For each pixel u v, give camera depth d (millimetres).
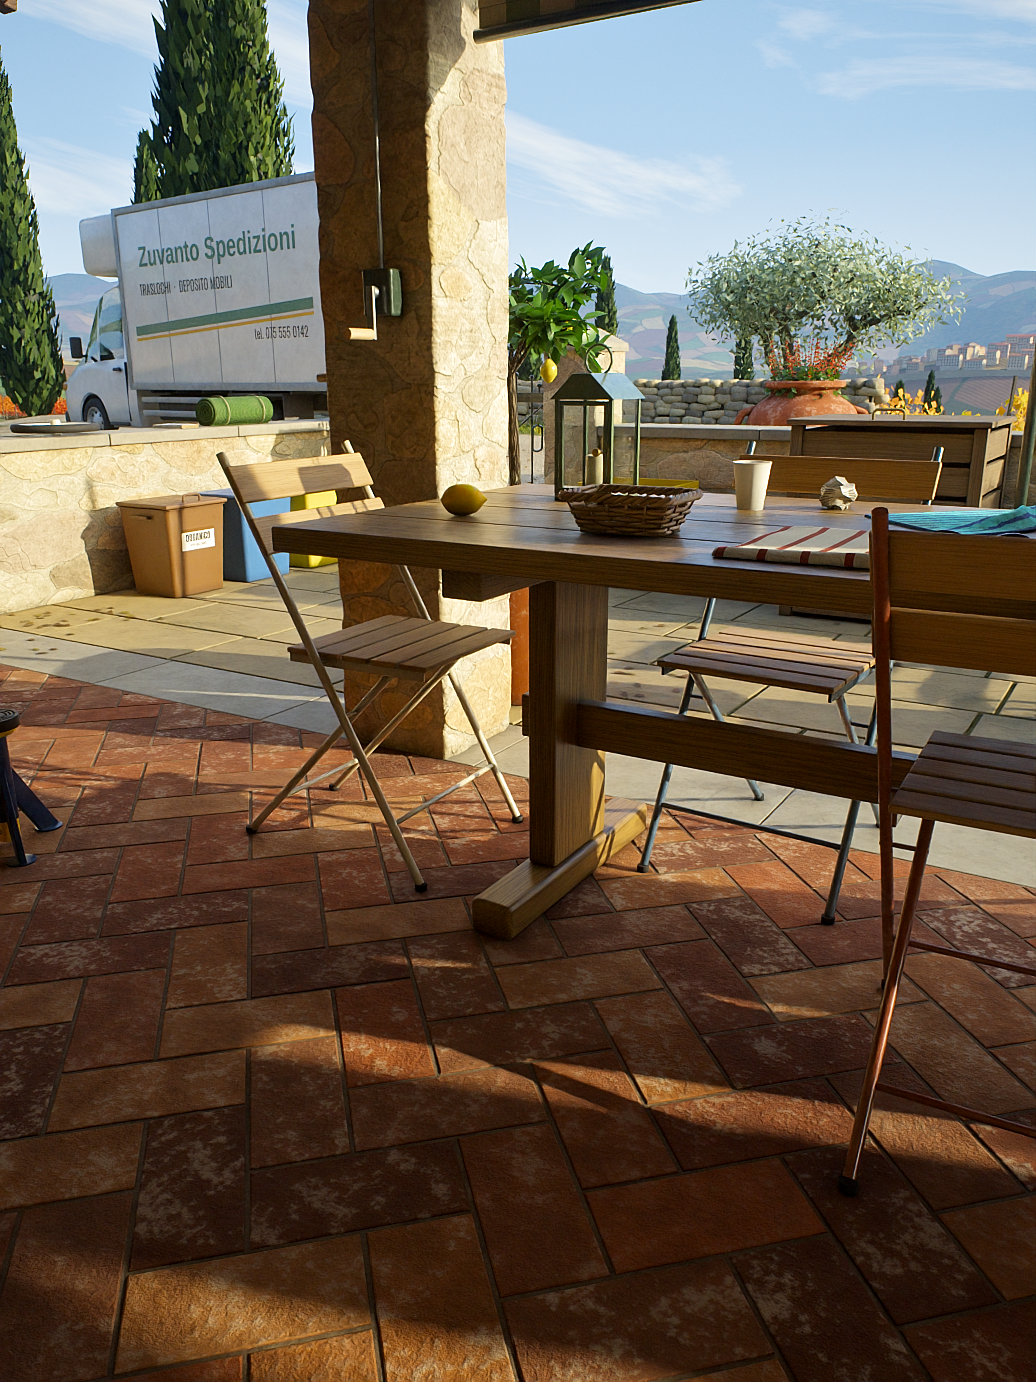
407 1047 1673
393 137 2512
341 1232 1314
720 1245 1288
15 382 49871
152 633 4379
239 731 3162
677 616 4617
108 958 1935
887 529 1197
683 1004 1782
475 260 2684
